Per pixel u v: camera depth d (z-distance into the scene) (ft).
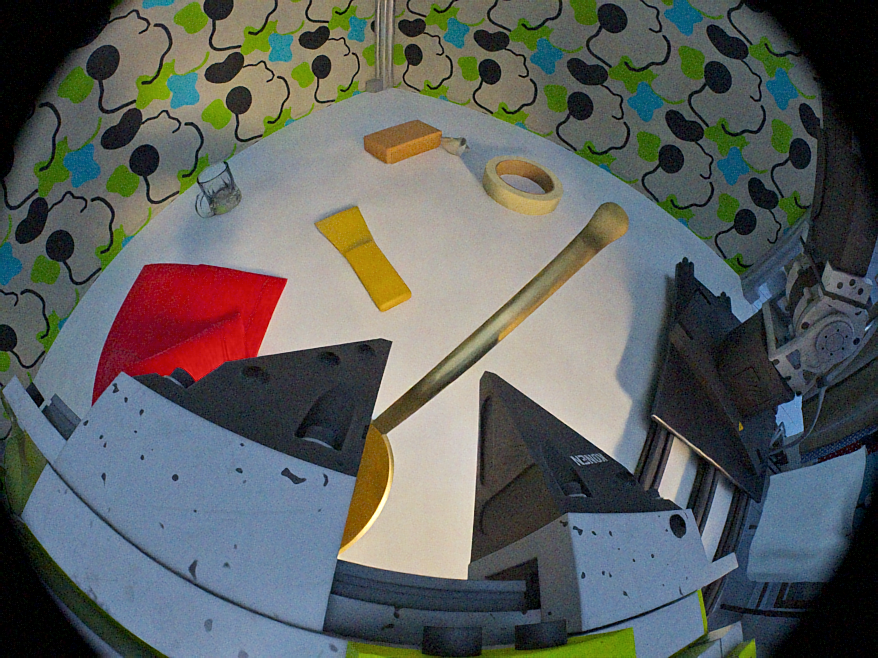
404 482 0.638
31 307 0.436
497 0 0.869
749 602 1.723
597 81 1.007
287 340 0.767
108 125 0.471
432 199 1.070
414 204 1.048
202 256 0.875
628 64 0.831
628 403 0.770
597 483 0.173
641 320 0.914
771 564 0.976
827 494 0.729
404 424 0.700
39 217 0.350
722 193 0.974
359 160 1.170
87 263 0.704
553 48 0.983
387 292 0.819
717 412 0.682
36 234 0.364
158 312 0.742
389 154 1.113
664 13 0.485
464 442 0.693
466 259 0.945
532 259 0.976
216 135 1.016
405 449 0.674
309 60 1.118
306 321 0.798
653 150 1.105
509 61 1.172
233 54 0.755
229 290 0.802
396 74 1.578
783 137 0.488
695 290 0.913
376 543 0.566
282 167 1.132
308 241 0.930
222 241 0.911
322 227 0.936
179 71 0.601
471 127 1.414
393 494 0.623
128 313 0.725
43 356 0.554
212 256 0.878
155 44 0.396
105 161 0.561
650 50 0.698
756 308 4.926
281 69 1.035
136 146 0.667
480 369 0.781
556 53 0.999
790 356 0.479
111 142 0.536
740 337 0.657
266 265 0.874
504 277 0.927
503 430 0.242
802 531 0.827
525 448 0.198
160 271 0.815
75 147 0.376
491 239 0.999
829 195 0.192
